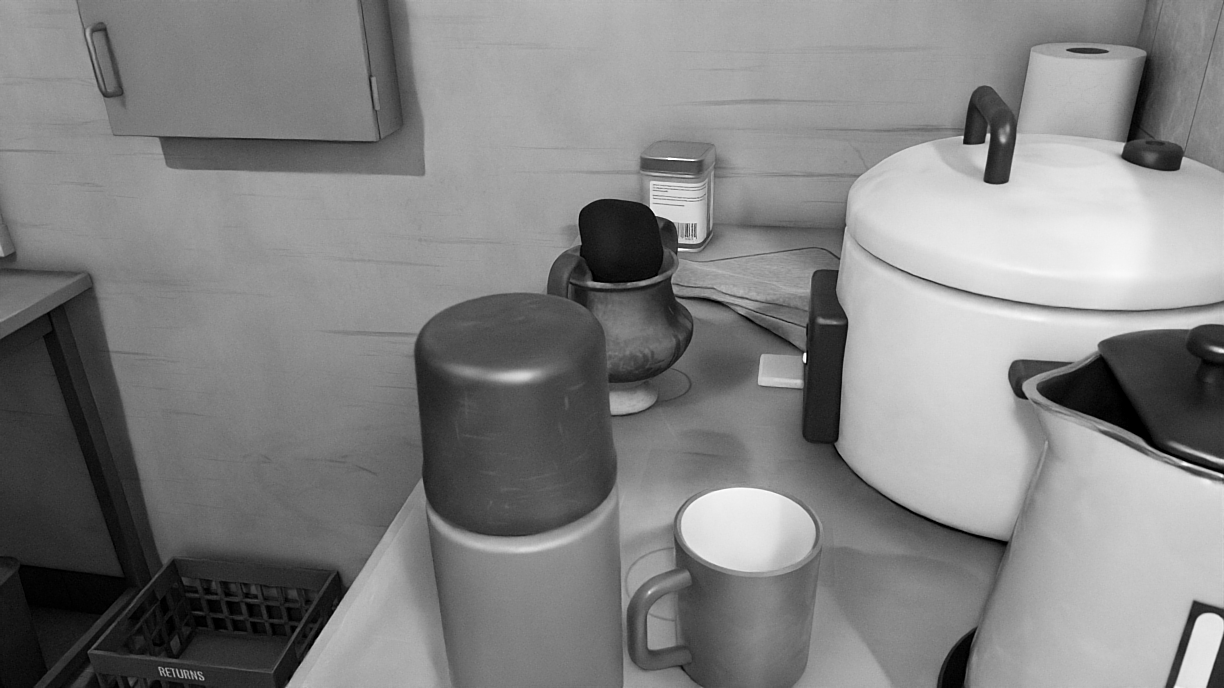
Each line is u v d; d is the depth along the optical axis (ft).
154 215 4.533
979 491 1.894
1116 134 3.168
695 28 3.632
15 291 4.550
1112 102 3.107
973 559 1.986
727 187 3.896
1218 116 2.665
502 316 1.099
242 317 4.707
